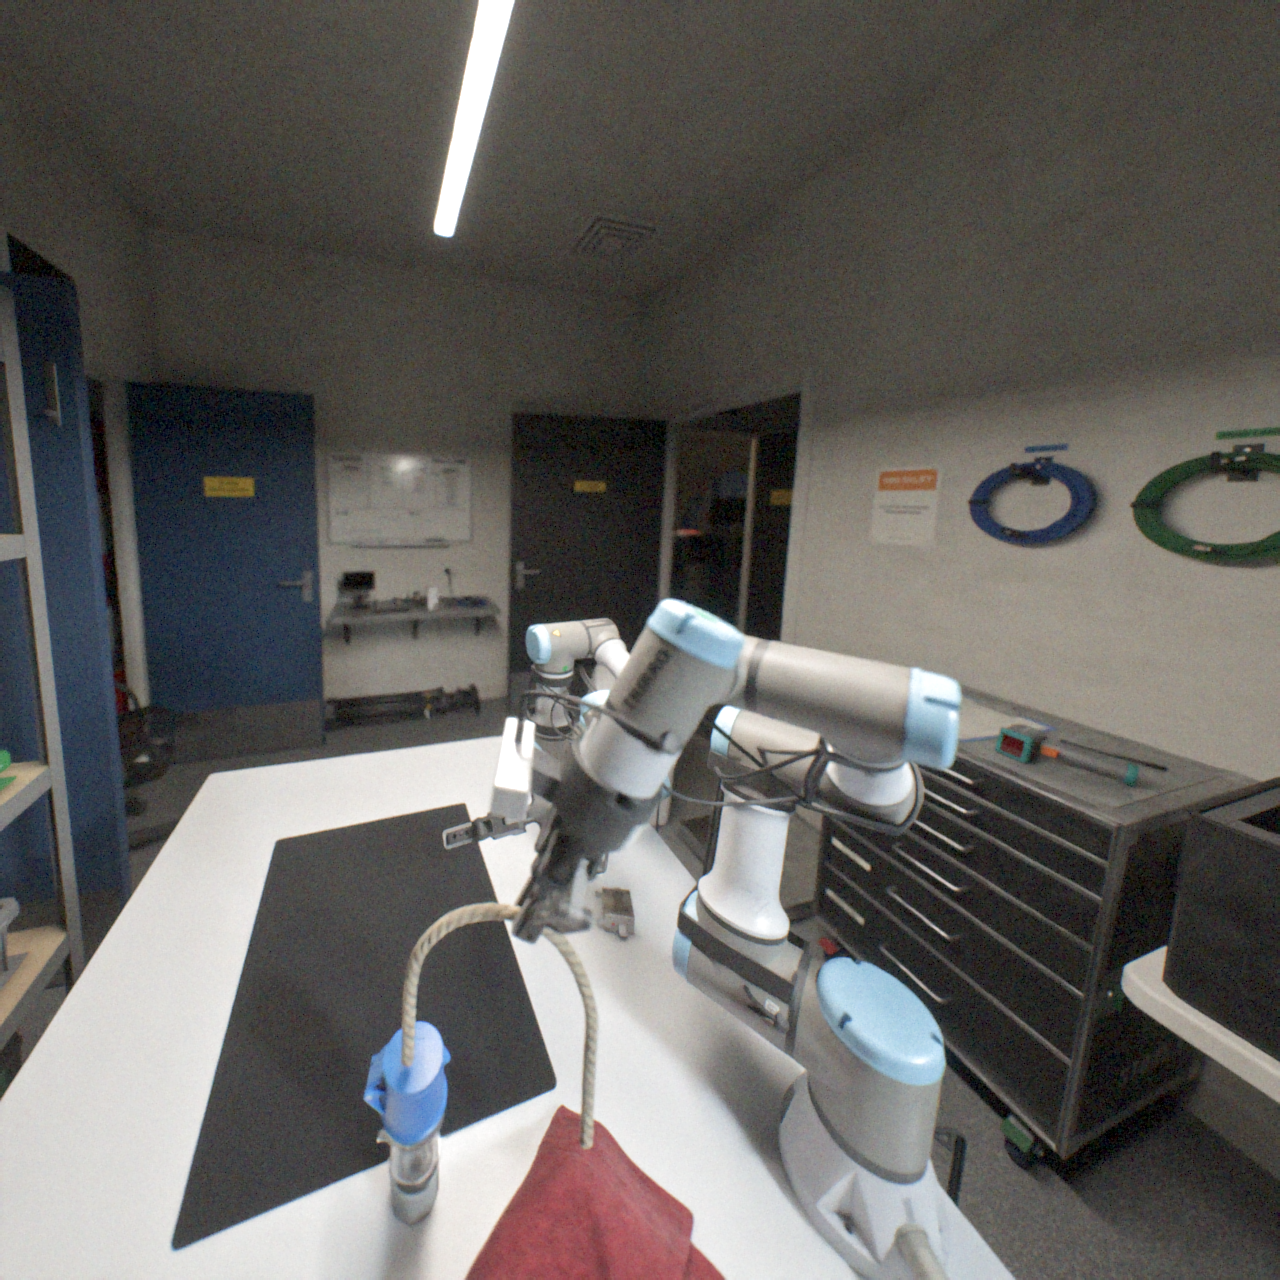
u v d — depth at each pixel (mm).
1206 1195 940
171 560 2272
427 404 2894
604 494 2944
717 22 1337
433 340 2859
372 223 2342
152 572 2255
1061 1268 847
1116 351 1163
